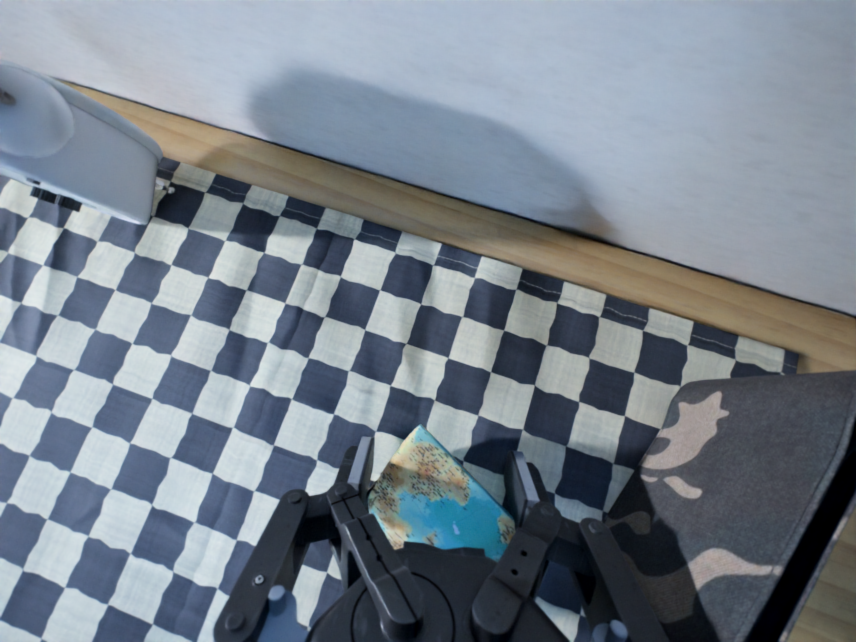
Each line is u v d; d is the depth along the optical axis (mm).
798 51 110
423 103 179
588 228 233
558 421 215
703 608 126
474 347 225
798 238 182
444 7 132
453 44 145
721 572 129
